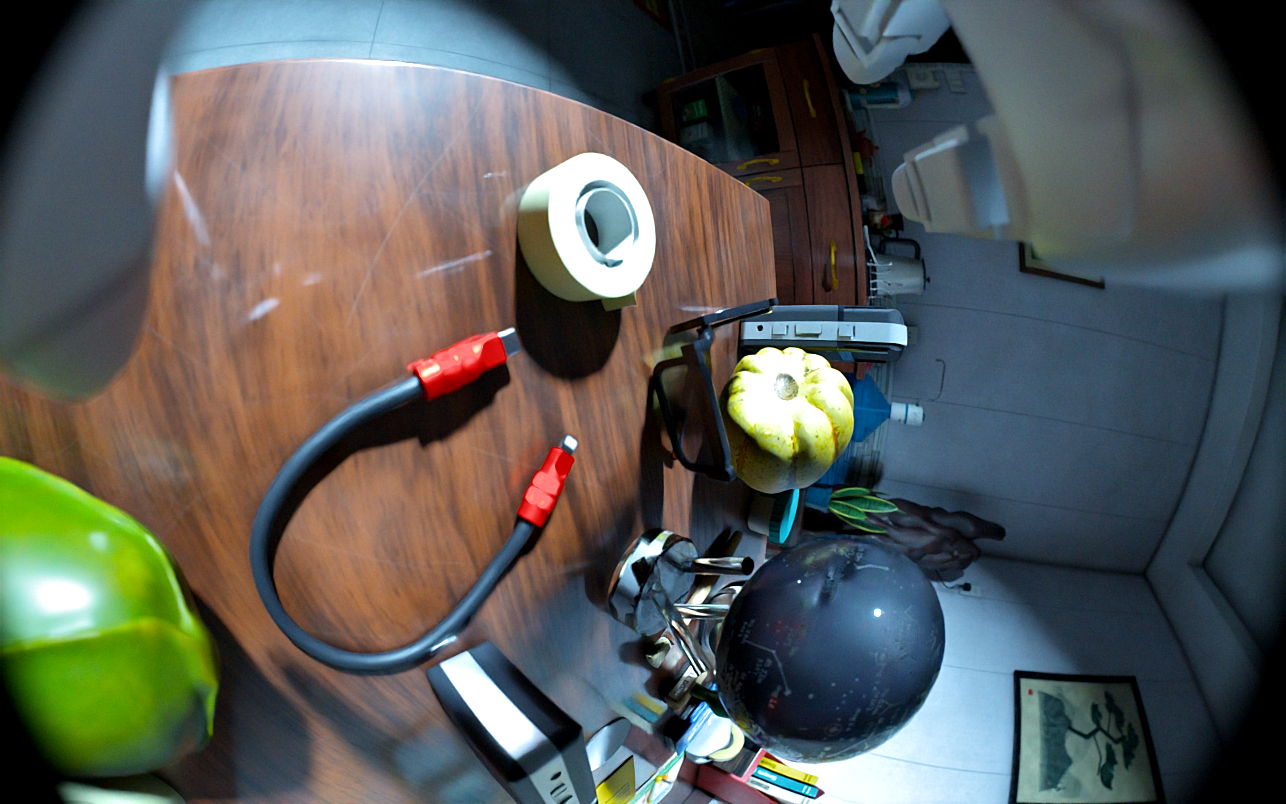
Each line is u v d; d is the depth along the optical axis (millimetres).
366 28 344
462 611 102
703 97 1145
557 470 127
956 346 1025
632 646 199
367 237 72
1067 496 701
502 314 111
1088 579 527
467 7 510
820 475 195
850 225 860
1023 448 870
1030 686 381
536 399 127
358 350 76
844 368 1012
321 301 65
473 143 89
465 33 551
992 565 962
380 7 334
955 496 1137
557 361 132
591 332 144
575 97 908
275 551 57
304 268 59
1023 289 746
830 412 180
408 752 80
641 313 167
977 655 631
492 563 114
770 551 1423
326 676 63
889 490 1365
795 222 971
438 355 89
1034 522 839
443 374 88
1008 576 857
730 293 240
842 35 56
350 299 72
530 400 125
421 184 80
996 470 978
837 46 64
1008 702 396
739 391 205
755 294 278
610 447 161
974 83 530
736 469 219
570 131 117
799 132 841
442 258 91
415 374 88
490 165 96
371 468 82
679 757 348
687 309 198
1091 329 532
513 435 121
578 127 119
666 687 253
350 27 311
